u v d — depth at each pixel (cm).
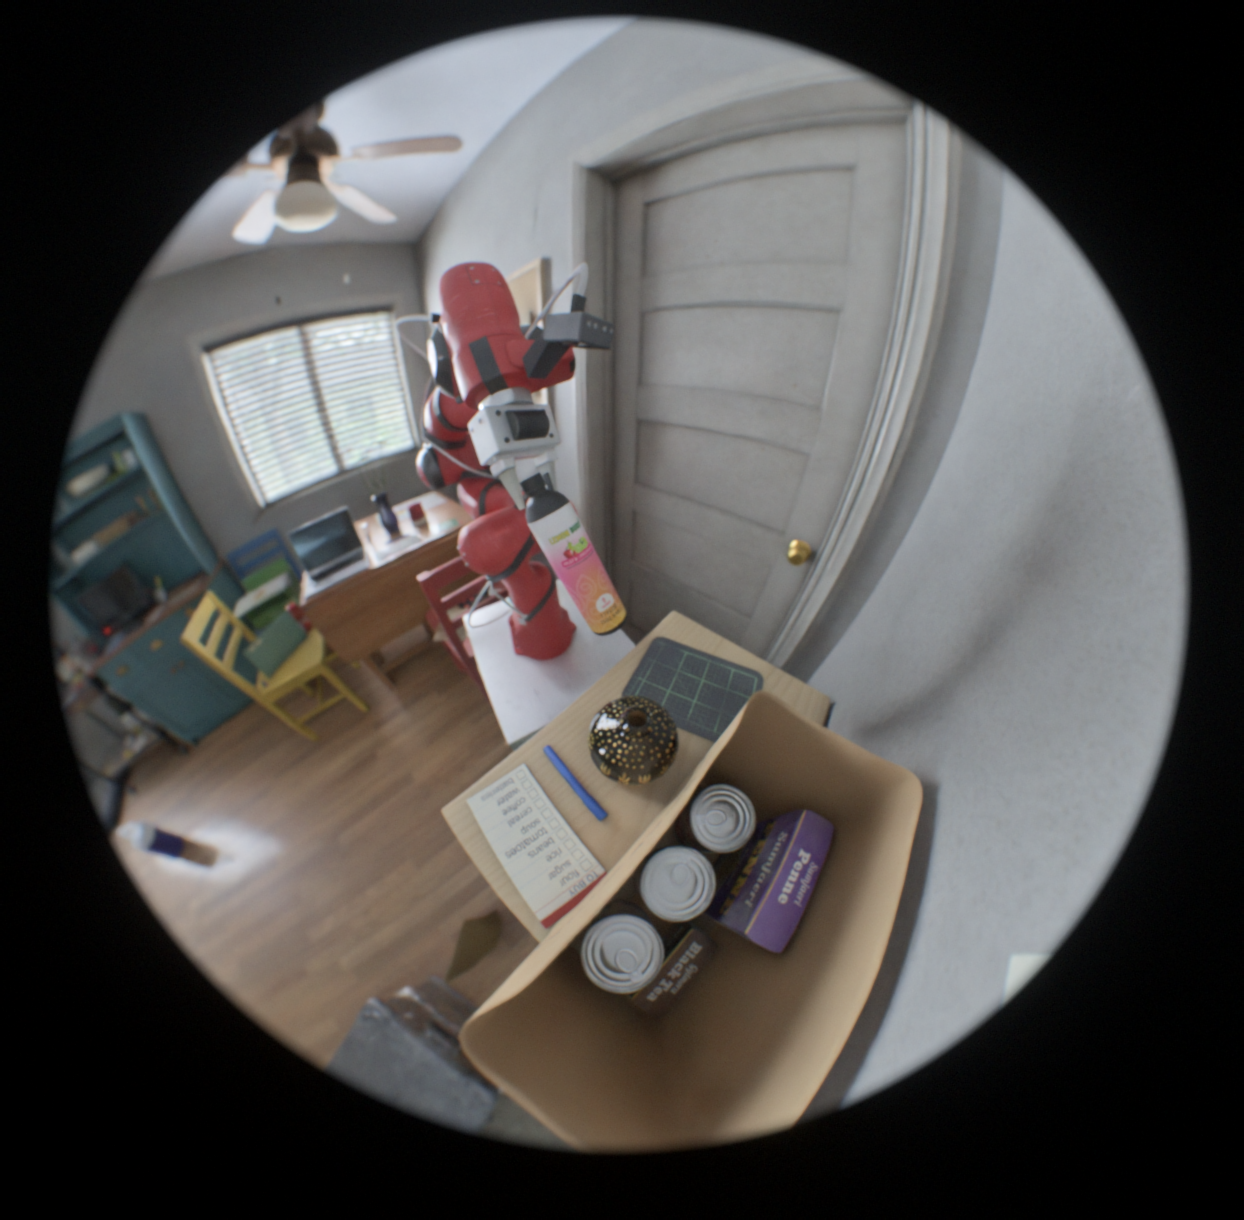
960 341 20.4
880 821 13.4
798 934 11.0
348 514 98.1
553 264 60.0
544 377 23.3
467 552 45.1
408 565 108.5
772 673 51.1
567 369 26.0
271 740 88.4
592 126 24.4
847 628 60.8
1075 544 6.0
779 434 60.8
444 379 27.0
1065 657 5.6
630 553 121.6
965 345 20.1
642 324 67.5
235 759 71.4
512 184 45.6
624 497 108.1
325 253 59.4
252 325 53.4
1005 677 10.1
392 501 174.0
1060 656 6.0
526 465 123.9
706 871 20.0
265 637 76.4
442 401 42.2
